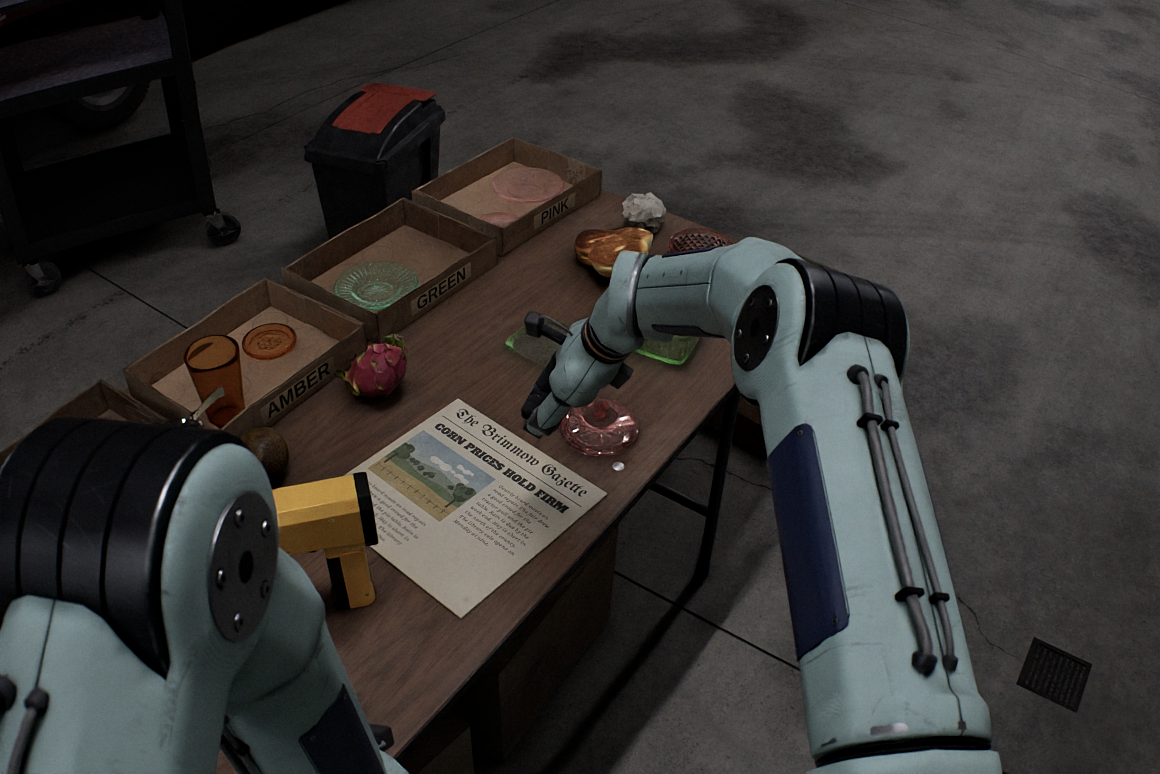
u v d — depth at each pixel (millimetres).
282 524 1006
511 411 1429
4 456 1229
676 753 1804
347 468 1322
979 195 3634
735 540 2232
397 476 1312
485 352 1533
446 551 1215
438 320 1593
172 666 315
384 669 1079
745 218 3373
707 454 2449
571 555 1225
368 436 1373
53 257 3026
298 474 1308
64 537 309
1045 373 2776
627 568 2155
